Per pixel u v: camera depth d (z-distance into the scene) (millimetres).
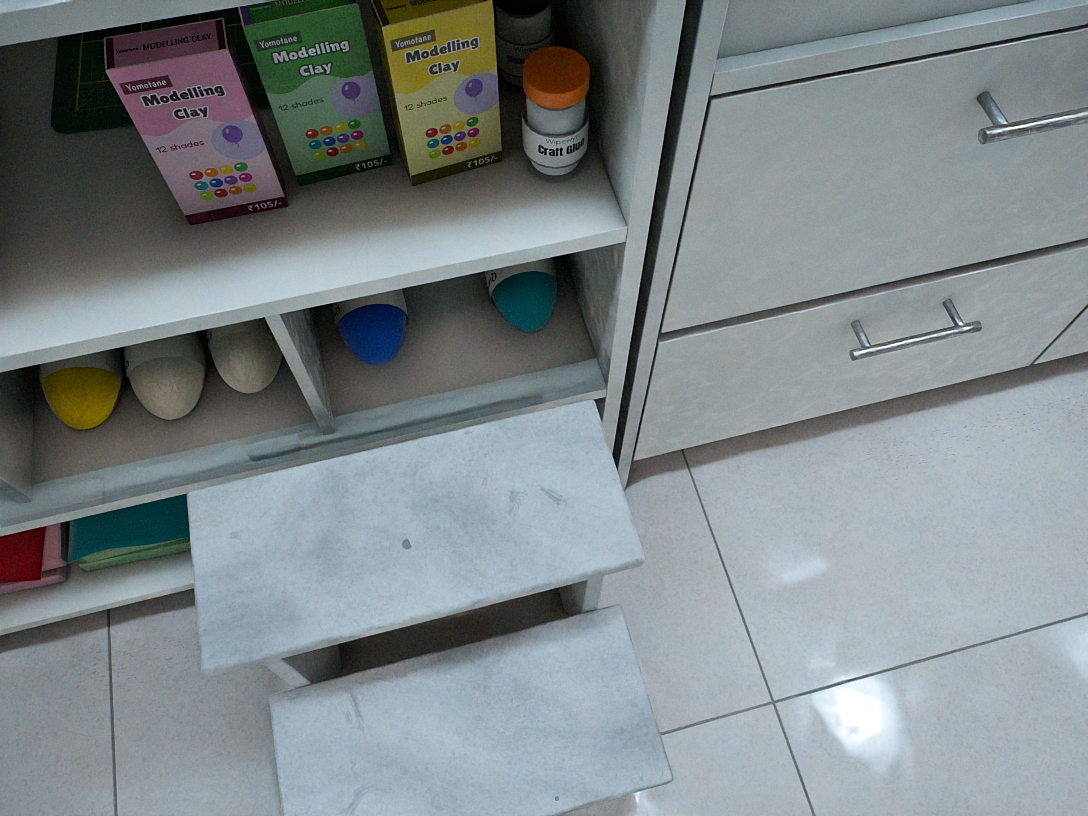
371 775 892
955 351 1129
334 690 928
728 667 1149
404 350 942
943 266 924
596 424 837
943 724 1120
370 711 919
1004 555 1221
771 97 636
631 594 1191
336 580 767
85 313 652
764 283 860
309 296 665
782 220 774
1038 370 1355
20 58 769
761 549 1222
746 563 1212
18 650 1150
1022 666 1153
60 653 1149
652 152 624
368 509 797
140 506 1086
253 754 1096
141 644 1155
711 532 1233
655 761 900
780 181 725
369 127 678
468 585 766
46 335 643
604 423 996
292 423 902
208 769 1088
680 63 608
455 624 1171
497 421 838
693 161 675
